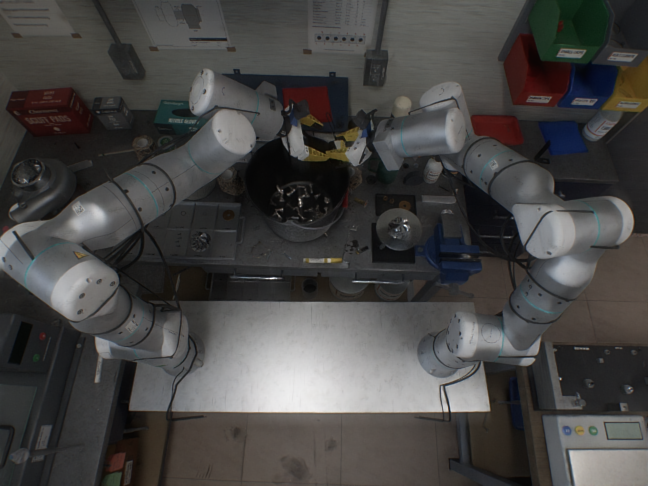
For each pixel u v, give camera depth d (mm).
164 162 725
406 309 1348
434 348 1146
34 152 1436
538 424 1071
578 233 611
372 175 1392
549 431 1025
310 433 1857
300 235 1197
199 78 747
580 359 1137
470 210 1656
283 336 1303
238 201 1358
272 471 1787
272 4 1113
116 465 1213
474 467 1574
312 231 1181
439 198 1341
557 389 1017
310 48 1252
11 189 1367
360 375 1254
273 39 1225
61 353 1155
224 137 716
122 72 1308
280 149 1235
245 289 1944
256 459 1807
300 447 1831
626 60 1002
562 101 1154
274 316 1331
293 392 1229
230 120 735
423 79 1358
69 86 1430
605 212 629
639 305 2147
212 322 1319
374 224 1308
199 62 1317
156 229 1302
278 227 1150
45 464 1084
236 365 1261
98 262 578
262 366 1261
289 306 1346
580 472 926
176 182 728
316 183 1376
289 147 879
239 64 1322
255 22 1170
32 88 1441
